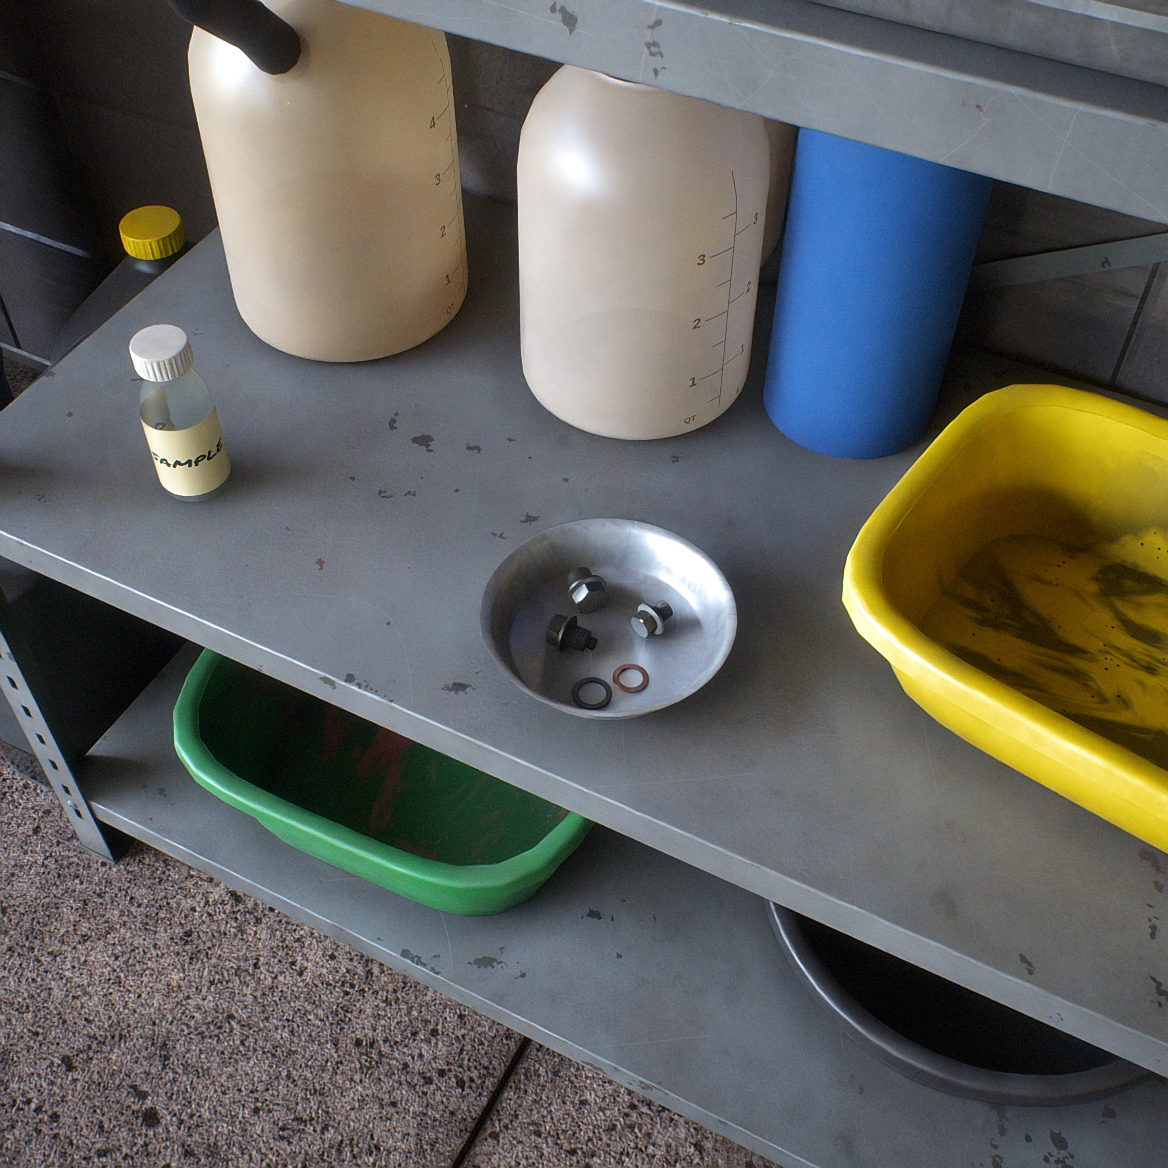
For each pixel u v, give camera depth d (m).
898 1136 1.011
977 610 0.862
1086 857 0.753
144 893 1.248
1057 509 0.894
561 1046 1.067
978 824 0.767
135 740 1.235
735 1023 1.066
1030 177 0.409
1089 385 1.006
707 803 0.775
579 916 1.124
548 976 1.091
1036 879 0.744
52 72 1.322
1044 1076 0.934
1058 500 0.890
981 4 0.392
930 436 0.970
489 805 1.188
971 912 0.732
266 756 1.217
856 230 0.823
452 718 0.812
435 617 0.862
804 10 0.422
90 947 1.213
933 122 0.412
